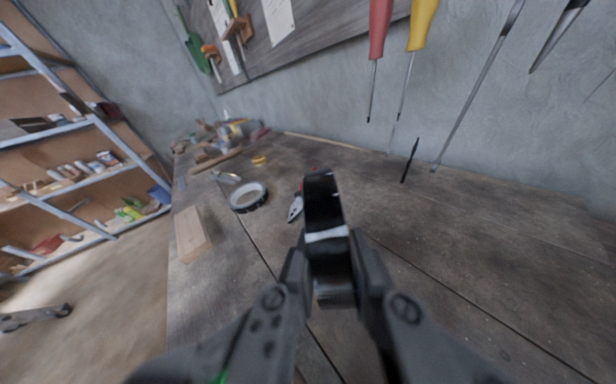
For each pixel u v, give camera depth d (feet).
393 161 1.209
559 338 0.350
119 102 4.479
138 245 4.894
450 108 0.861
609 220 0.617
